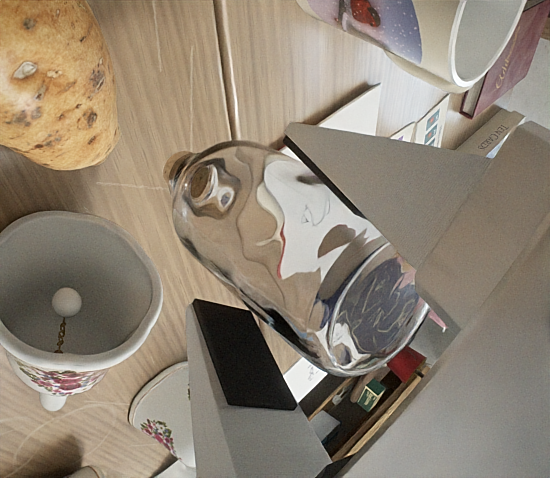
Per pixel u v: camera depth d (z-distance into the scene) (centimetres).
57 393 19.3
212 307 11.3
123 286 21.2
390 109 38.2
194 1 19.0
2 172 17.0
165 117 21.9
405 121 41.7
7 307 19.1
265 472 7.8
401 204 6.2
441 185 5.7
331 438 282.9
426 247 5.6
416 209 6.0
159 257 27.6
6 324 19.0
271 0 22.1
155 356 33.7
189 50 20.5
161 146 22.8
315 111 30.6
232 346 10.4
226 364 9.7
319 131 8.6
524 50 50.7
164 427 34.1
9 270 18.6
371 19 19.7
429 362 266.5
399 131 41.7
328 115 32.0
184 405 34.5
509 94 62.7
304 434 9.3
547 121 128.3
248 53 23.2
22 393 25.0
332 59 28.6
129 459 40.6
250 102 25.6
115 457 38.3
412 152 6.3
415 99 40.6
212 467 8.1
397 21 18.6
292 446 8.8
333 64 29.0
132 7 17.1
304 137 9.1
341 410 306.3
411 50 19.5
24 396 25.2
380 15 19.0
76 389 19.5
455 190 5.5
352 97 32.9
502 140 58.6
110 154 20.7
